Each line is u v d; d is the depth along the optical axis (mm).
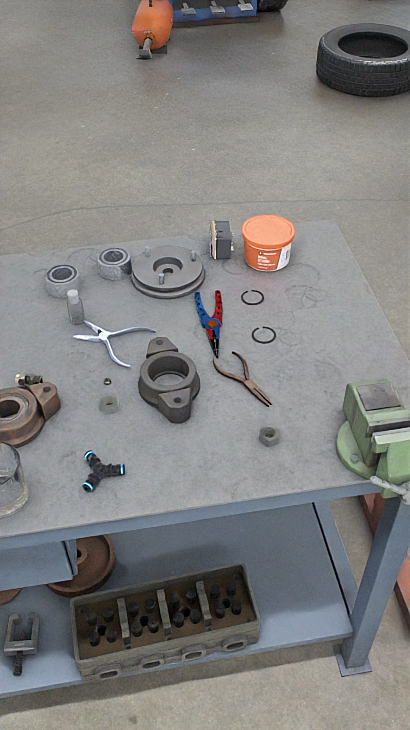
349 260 1531
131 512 1091
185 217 3212
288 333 1371
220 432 1200
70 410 1240
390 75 3933
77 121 3885
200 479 1133
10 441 1172
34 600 1722
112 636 1548
